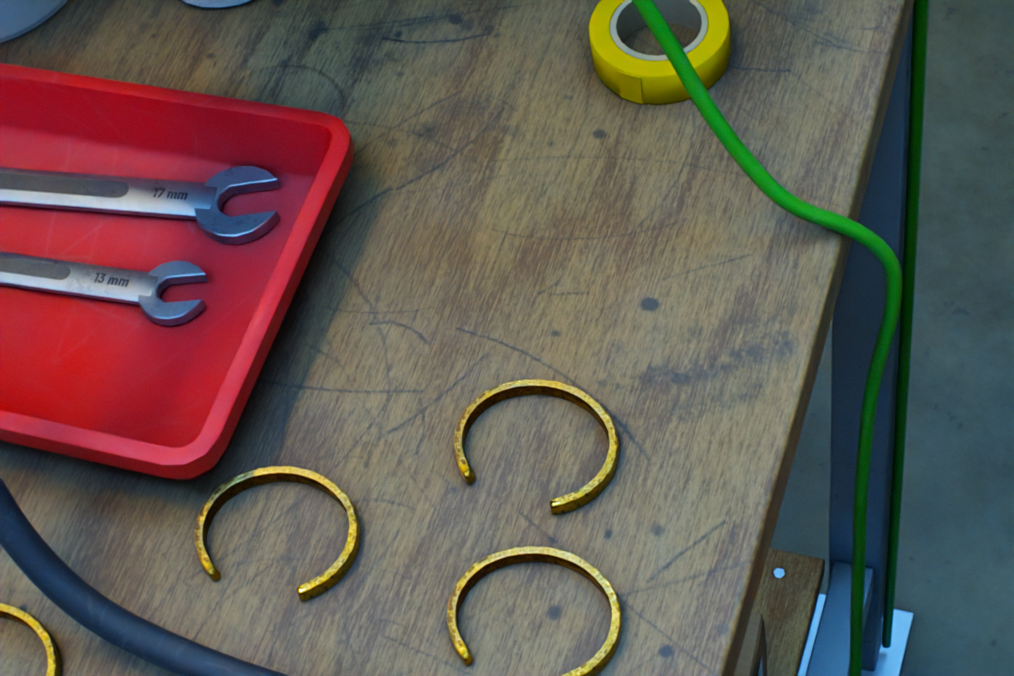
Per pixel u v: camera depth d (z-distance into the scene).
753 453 0.792
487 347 0.837
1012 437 1.759
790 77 0.900
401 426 0.820
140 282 0.866
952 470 1.748
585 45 0.926
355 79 0.931
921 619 1.672
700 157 0.880
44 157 0.925
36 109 0.921
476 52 0.931
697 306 0.835
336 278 0.867
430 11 0.950
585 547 0.778
